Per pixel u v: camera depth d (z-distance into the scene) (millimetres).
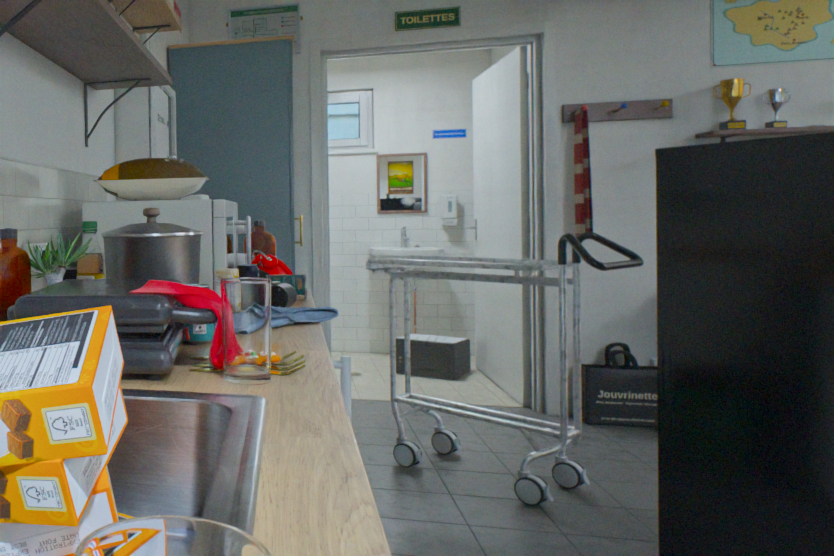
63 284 1196
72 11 1391
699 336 2113
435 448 3408
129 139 2489
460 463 3259
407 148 5775
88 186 2136
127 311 997
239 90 3532
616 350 3858
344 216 5909
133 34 1636
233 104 3542
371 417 4018
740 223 2005
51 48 1690
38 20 1450
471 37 4058
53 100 1849
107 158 2399
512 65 4267
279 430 766
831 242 1813
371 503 569
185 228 1394
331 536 512
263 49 3498
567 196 3951
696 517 2132
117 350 670
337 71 5907
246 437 735
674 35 3802
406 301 3438
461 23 4076
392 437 3653
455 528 2592
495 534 2538
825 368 1830
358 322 5896
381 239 5836
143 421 907
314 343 1276
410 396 3432
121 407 688
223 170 3561
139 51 1738
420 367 4972
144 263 1348
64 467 559
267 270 1992
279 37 3475
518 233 4202
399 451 3236
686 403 2151
